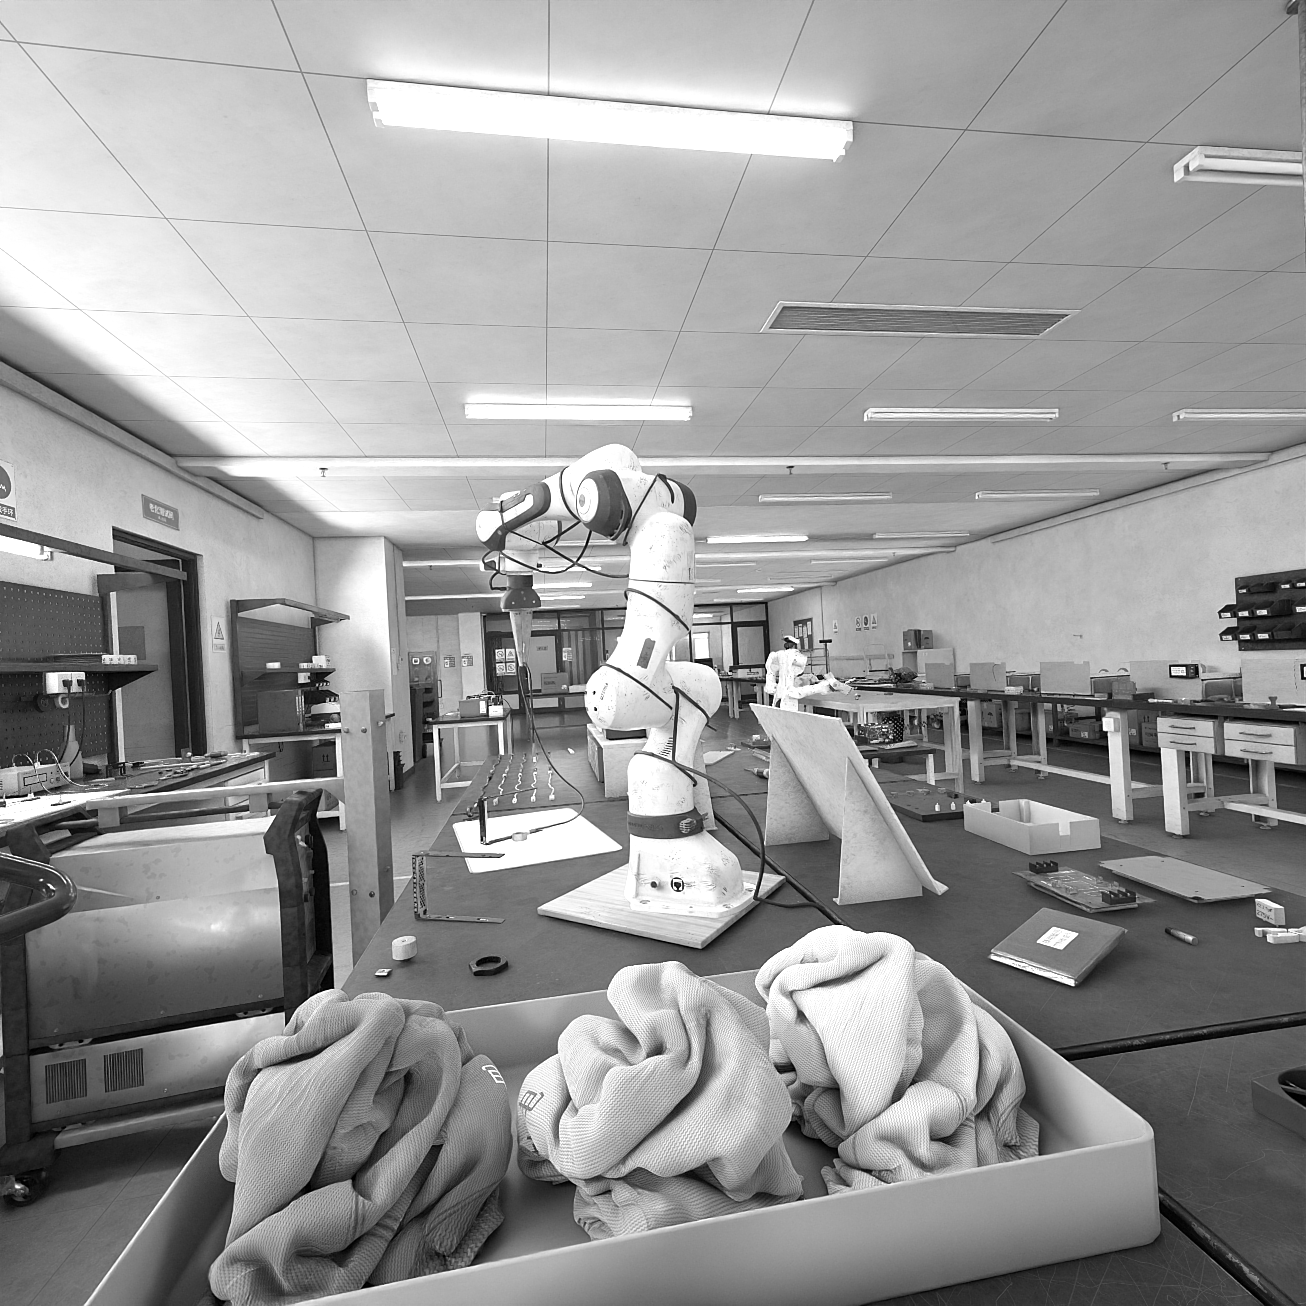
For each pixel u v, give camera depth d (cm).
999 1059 55.1
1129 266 275.0
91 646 345.5
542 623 2011.3
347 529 676.7
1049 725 770.1
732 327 305.1
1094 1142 51.3
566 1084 51.9
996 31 167.0
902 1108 49.4
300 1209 42.9
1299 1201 48.4
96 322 276.0
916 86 181.4
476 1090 51.9
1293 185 224.0
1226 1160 52.3
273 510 587.5
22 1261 144.3
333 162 196.7
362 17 154.8
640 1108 46.0
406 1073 55.1
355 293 263.1
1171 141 207.7
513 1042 67.3
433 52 164.0
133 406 358.5
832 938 59.5
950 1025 57.6
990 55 173.5
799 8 158.0
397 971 92.1
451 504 597.5
